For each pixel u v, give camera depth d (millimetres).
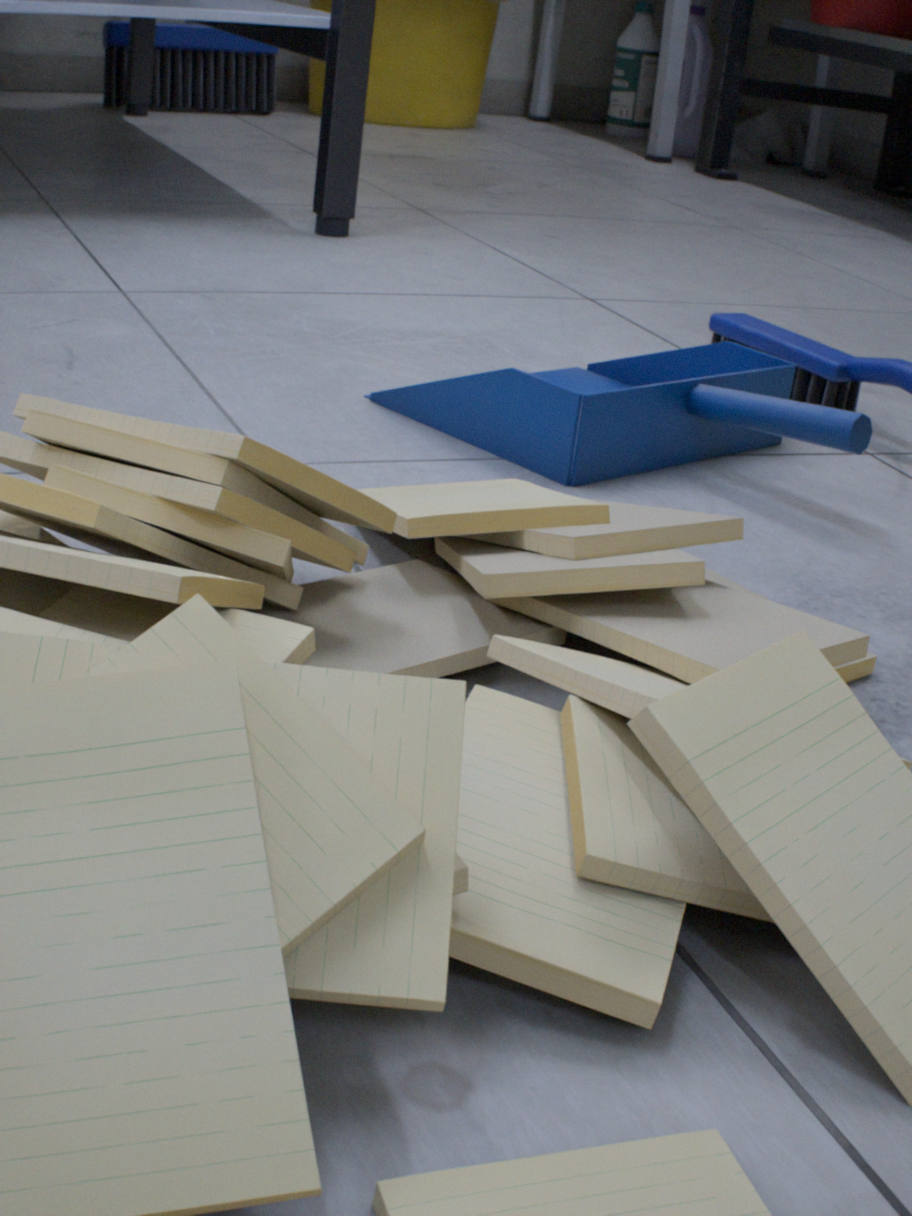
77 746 430
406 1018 480
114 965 401
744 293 1607
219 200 1776
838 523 959
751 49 3108
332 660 661
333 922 435
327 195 1608
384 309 1346
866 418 924
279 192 1868
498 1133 437
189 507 618
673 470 1018
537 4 2966
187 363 1126
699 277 1657
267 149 2216
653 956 490
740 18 2402
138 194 1766
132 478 625
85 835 418
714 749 501
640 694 565
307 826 436
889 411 1231
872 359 1135
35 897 408
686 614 713
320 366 1155
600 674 604
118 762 429
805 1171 432
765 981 517
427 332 1286
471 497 816
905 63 2164
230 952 406
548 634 725
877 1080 473
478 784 555
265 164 2075
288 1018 400
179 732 434
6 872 411
